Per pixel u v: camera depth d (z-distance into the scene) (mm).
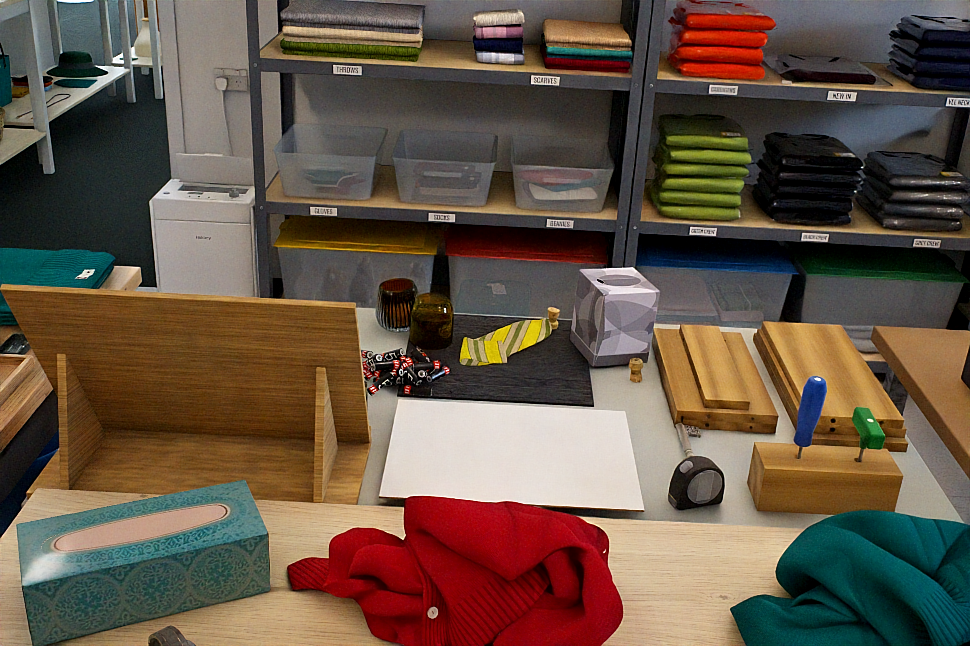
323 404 1386
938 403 1744
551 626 1077
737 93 3194
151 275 4240
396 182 3623
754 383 1752
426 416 1616
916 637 1080
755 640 1106
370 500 1450
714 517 1453
